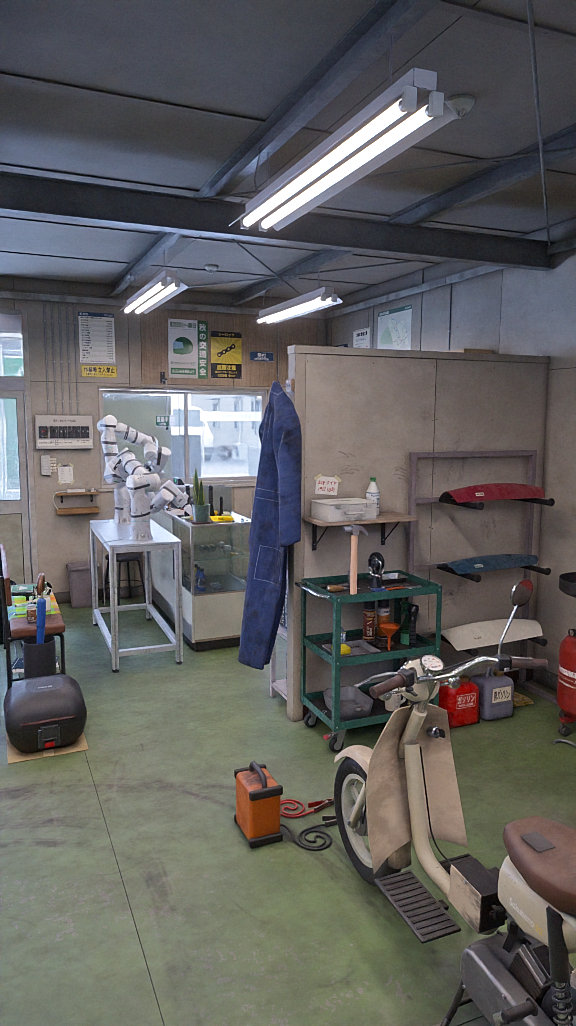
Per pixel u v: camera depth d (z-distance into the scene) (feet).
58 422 19.581
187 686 14.185
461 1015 6.479
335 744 11.375
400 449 12.746
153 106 8.465
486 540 13.750
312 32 6.832
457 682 7.085
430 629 13.491
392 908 7.846
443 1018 6.445
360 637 12.557
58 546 20.183
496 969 5.704
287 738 11.919
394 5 6.351
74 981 6.842
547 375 13.833
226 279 19.030
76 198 10.264
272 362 22.009
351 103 8.351
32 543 19.911
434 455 12.769
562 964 4.974
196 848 8.901
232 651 16.299
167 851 8.840
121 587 21.013
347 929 7.525
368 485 12.580
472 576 12.145
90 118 8.822
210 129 9.121
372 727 12.357
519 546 14.086
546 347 13.862
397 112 5.951
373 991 6.732
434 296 17.181
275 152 9.893
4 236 14.635
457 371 13.017
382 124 6.183
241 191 11.599
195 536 17.750
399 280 18.607
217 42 7.021
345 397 12.192
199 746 11.621
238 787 9.257
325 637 12.425
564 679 12.058
